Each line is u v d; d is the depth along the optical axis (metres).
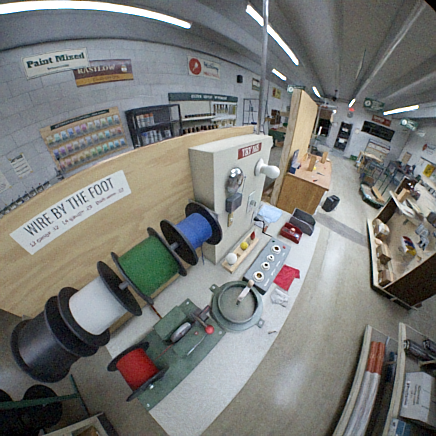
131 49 1.223
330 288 1.405
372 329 0.838
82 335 0.183
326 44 1.249
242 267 0.781
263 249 0.793
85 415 0.462
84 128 1.437
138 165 0.332
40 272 0.217
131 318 0.568
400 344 0.470
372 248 1.618
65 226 0.244
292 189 1.824
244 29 1.357
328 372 0.766
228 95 3.132
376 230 1.790
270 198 2.201
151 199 0.414
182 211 0.548
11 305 0.158
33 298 0.208
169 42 1.424
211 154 0.377
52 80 0.805
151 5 0.582
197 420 0.273
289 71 3.074
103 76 1.228
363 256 1.664
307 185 1.640
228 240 0.763
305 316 1.222
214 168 0.405
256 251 0.857
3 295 0.141
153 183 0.394
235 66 2.706
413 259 0.955
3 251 0.139
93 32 0.717
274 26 0.953
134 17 0.841
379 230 1.708
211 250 0.720
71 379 0.664
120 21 0.798
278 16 0.842
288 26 1.043
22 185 1.081
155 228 0.479
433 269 0.590
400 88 1.145
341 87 3.279
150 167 0.362
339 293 1.335
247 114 4.122
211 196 0.482
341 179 3.802
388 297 1.101
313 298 1.354
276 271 0.684
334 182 3.585
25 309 0.190
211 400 0.331
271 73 3.670
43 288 0.229
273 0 0.632
